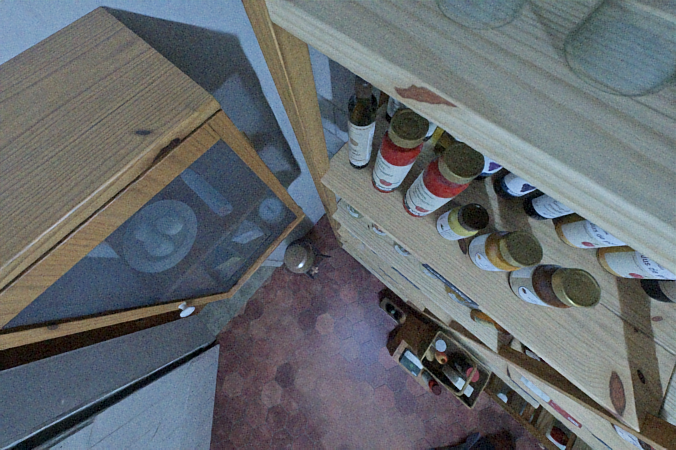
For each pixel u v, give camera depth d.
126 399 0.984
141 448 1.036
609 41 0.128
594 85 0.119
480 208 0.338
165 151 0.245
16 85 0.259
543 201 0.384
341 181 0.457
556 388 0.458
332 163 0.470
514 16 0.136
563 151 0.107
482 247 0.360
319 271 1.859
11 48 0.272
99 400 0.921
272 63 0.213
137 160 0.228
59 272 0.237
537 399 0.860
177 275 0.459
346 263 1.875
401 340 1.506
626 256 0.355
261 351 1.684
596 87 0.118
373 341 1.692
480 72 0.123
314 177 0.476
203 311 1.777
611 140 0.108
